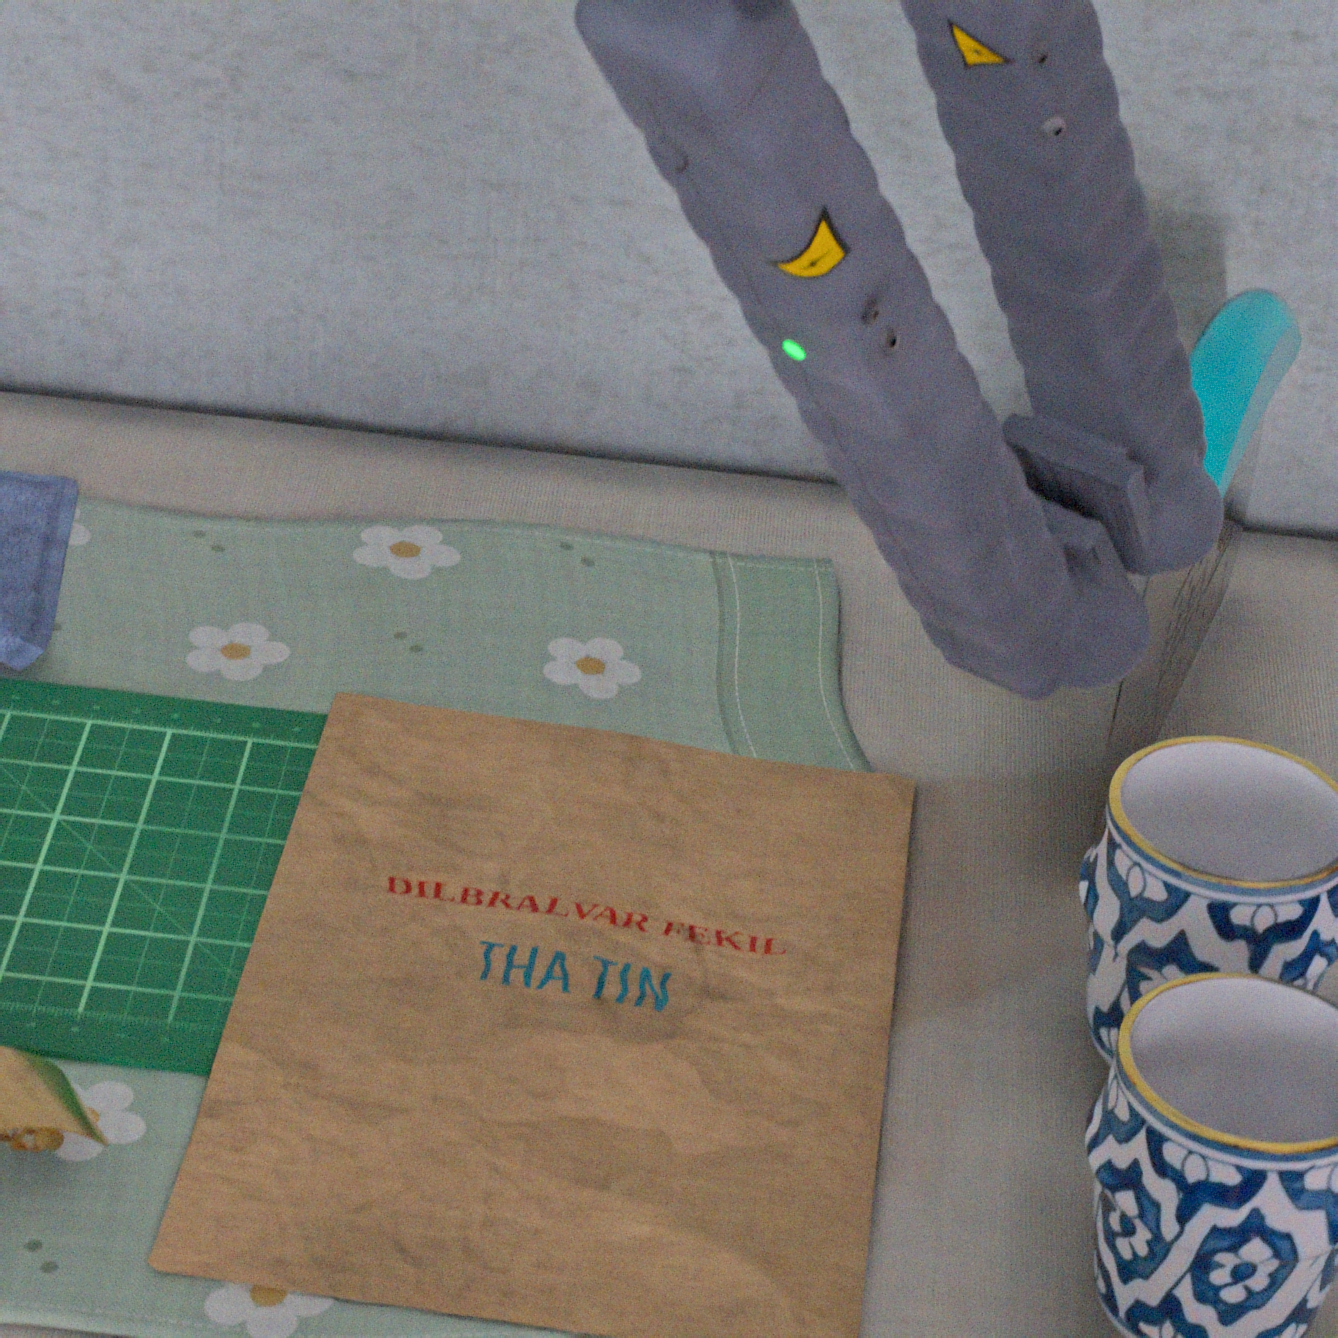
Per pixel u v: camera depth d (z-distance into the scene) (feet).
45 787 3.774
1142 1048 3.258
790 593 4.205
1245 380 3.733
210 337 4.445
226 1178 3.329
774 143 2.305
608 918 3.671
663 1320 3.226
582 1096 3.450
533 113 4.255
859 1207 3.368
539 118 4.258
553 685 4.021
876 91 4.209
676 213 4.311
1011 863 3.839
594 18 2.251
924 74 2.615
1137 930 3.438
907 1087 3.533
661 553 4.253
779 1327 3.231
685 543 4.289
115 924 3.603
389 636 4.071
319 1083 3.433
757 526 4.332
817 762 3.942
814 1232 3.337
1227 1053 3.311
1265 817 3.592
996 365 4.390
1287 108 4.185
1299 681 4.161
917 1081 3.542
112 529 4.196
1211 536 2.961
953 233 4.300
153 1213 3.293
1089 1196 3.426
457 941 3.621
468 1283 3.244
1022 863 3.841
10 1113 3.256
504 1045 3.497
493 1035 3.508
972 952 3.713
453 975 3.577
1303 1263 3.153
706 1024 3.563
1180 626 3.971
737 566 4.245
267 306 4.416
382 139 4.286
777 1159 3.414
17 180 4.349
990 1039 3.604
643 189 4.297
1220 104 4.188
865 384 2.527
